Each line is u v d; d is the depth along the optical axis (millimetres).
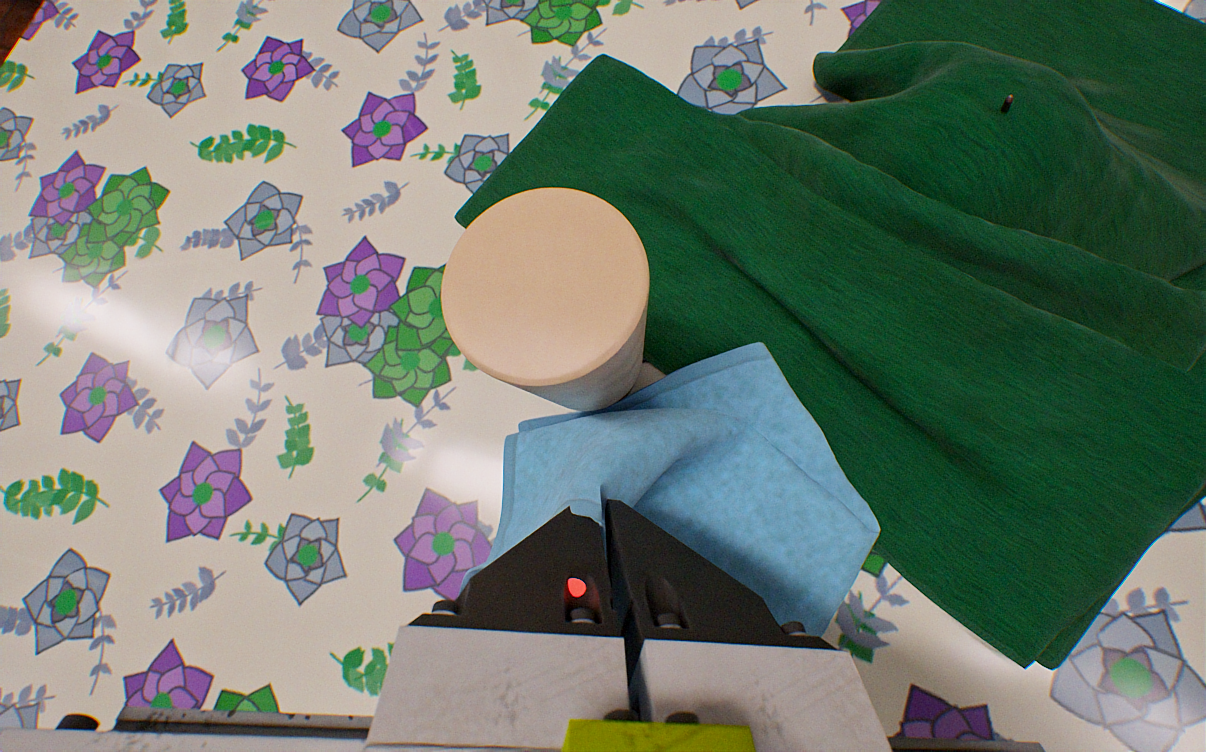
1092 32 270
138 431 297
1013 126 191
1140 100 258
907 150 207
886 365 226
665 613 125
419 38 334
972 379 225
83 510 290
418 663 98
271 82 343
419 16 339
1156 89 258
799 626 121
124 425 299
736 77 295
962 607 217
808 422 236
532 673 99
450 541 257
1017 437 218
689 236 273
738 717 99
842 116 230
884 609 224
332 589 260
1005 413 222
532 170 298
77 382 310
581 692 98
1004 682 212
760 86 291
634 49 309
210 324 306
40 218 345
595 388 179
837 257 230
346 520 267
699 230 265
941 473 232
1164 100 256
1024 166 191
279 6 359
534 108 309
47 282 331
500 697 95
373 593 257
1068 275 203
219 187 329
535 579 126
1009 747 117
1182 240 211
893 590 225
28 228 344
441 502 262
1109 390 217
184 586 271
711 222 258
